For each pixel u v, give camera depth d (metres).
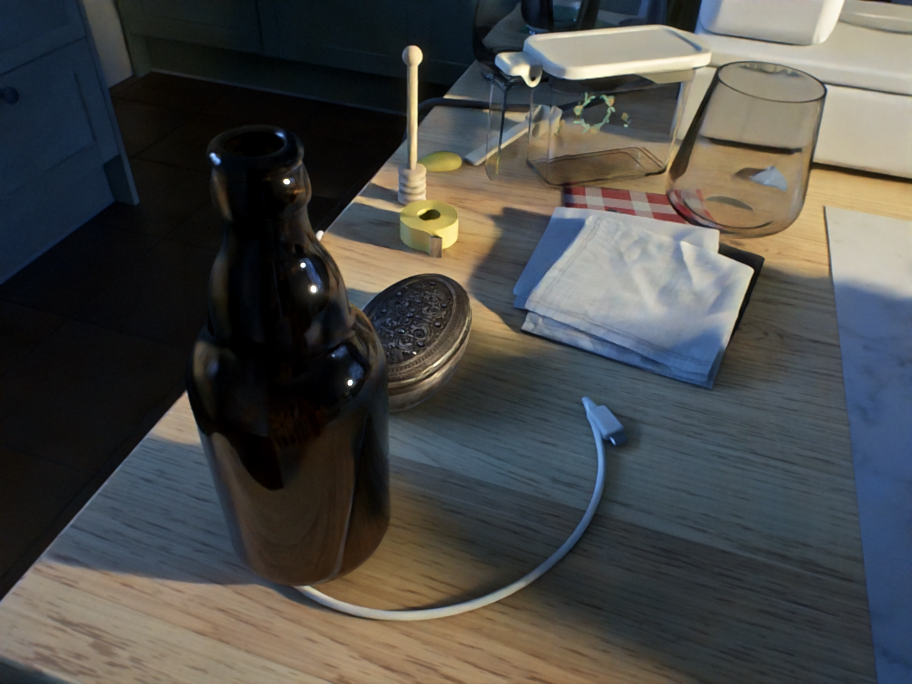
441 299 0.401
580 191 0.554
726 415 0.382
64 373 1.448
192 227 1.861
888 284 0.476
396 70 2.254
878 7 0.654
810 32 0.550
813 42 0.557
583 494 0.340
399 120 2.384
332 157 2.174
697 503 0.338
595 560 0.314
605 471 0.347
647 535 0.324
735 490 0.345
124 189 1.908
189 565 0.305
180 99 2.449
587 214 0.505
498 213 0.527
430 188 0.551
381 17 2.174
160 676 0.270
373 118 2.389
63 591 0.294
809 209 0.547
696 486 0.346
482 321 0.433
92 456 1.293
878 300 0.462
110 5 2.422
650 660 0.281
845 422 0.381
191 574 0.302
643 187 0.564
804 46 0.568
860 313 0.451
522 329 0.426
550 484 0.344
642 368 0.405
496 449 0.359
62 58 1.596
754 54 0.554
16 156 1.552
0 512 1.199
